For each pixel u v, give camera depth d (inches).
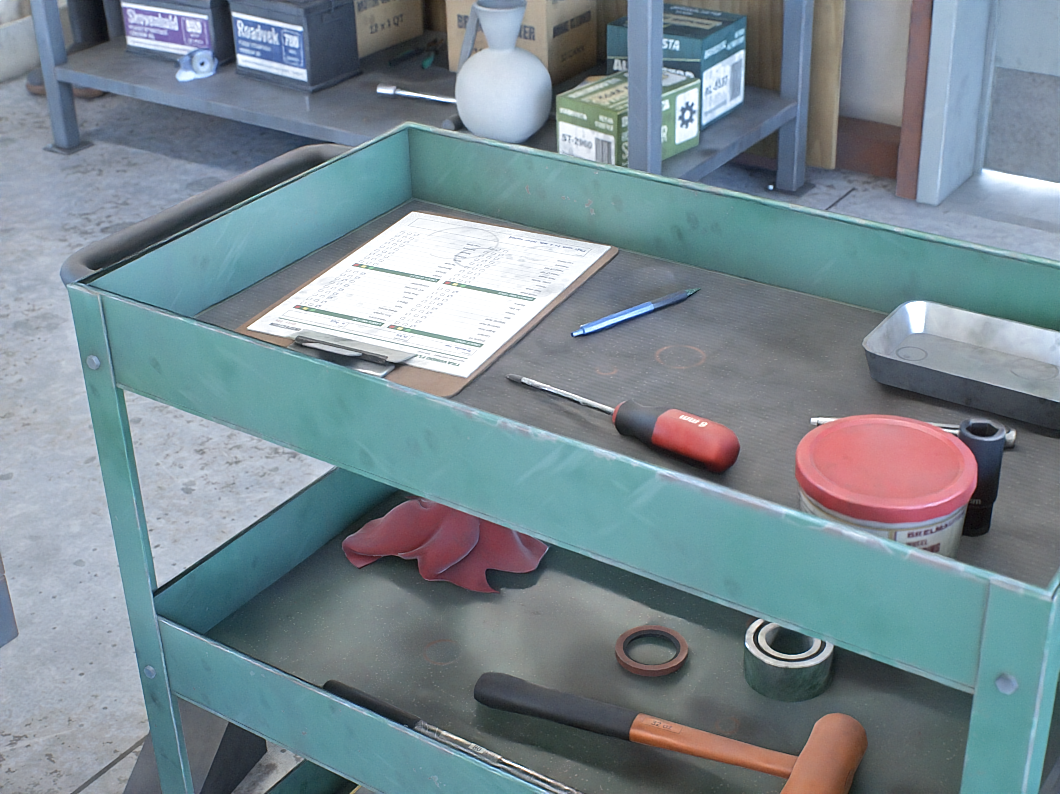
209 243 55.92
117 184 151.43
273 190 57.89
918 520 39.17
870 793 52.53
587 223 60.49
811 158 145.38
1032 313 51.67
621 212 59.37
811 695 56.62
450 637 60.45
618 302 55.92
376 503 68.39
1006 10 139.38
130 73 152.83
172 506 102.28
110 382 52.07
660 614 61.30
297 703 53.92
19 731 83.76
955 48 134.51
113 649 89.60
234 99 145.09
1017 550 42.26
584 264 58.30
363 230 62.12
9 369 119.33
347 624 61.34
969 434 41.55
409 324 54.50
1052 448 46.65
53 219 144.43
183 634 56.17
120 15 176.05
